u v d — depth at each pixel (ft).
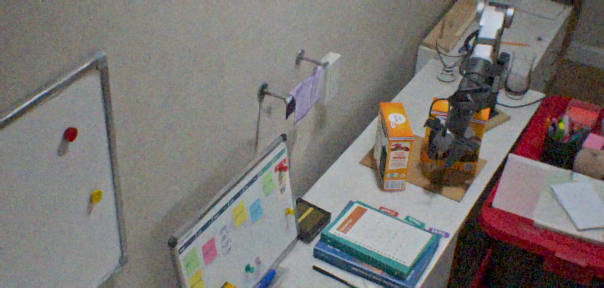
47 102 3.908
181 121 5.166
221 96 5.538
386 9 8.027
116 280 5.087
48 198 4.152
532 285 7.089
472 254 8.321
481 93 6.674
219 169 5.868
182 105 5.114
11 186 3.875
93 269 4.738
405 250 6.370
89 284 4.753
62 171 4.182
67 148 4.157
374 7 7.698
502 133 7.972
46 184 4.101
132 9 4.335
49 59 3.883
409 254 6.333
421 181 7.292
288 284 6.241
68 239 4.422
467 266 8.181
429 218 6.925
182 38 4.864
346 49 7.393
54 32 3.854
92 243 4.641
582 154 7.376
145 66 4.612
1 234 3.924
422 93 8.480
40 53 3.816
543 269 6.805
